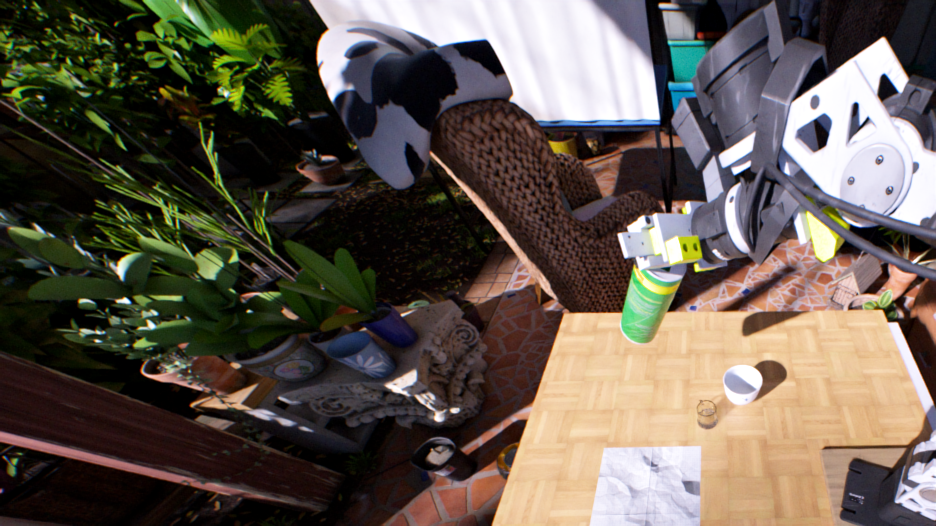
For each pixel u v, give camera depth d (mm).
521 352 1851
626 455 643
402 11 1387
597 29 1455
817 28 3139
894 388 735
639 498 597
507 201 1132
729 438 664
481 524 1345
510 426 1592
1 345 1288
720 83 213
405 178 974
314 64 3719
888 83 3669
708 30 3068
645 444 656
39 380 793
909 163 193
